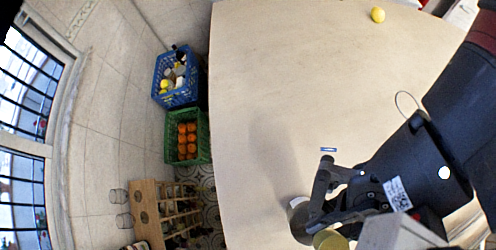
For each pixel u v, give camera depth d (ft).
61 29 0.744
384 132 1.595
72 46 1.112
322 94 1.662
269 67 1.719
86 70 1.533
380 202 0.408
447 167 0.209
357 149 1.564
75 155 1.409
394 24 1.921
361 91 1.675
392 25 1.913
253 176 1.522
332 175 0.444
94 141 1.835
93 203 1.630
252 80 1.690
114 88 2.316
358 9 1.950
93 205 1.620
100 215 1.716
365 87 1.685
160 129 4.041
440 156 0.220
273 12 1.895
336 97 1.657
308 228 0.655
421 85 1.716
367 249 0.210
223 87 1.679
